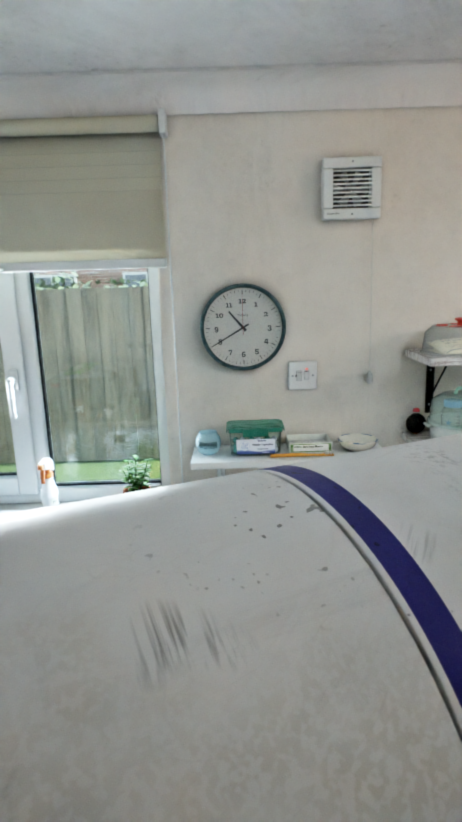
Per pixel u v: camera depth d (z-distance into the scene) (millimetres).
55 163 1521
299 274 1608
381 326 1643
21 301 1775
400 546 106
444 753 83
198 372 1669
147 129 1473
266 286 1614
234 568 97
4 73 1404
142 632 84
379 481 126
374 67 1421
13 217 1548
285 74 1438
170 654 82
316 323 1639
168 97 1485
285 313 1632
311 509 114
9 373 1794
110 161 1521
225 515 111
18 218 1548
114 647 82
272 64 1403
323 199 1530
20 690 75
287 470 137
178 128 1518
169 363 1662
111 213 1547
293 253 1594
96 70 1404
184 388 1680
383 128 1522
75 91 1467
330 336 1648
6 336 1777
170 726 76
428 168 1546
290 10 1126
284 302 1625
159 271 1602
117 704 76
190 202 1561
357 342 1653
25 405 1828
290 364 1656
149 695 78
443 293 1623
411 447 152
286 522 109
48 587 89
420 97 1496
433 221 1578
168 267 1600
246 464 1556
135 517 110
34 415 1859
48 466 1779
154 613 87
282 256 1596
